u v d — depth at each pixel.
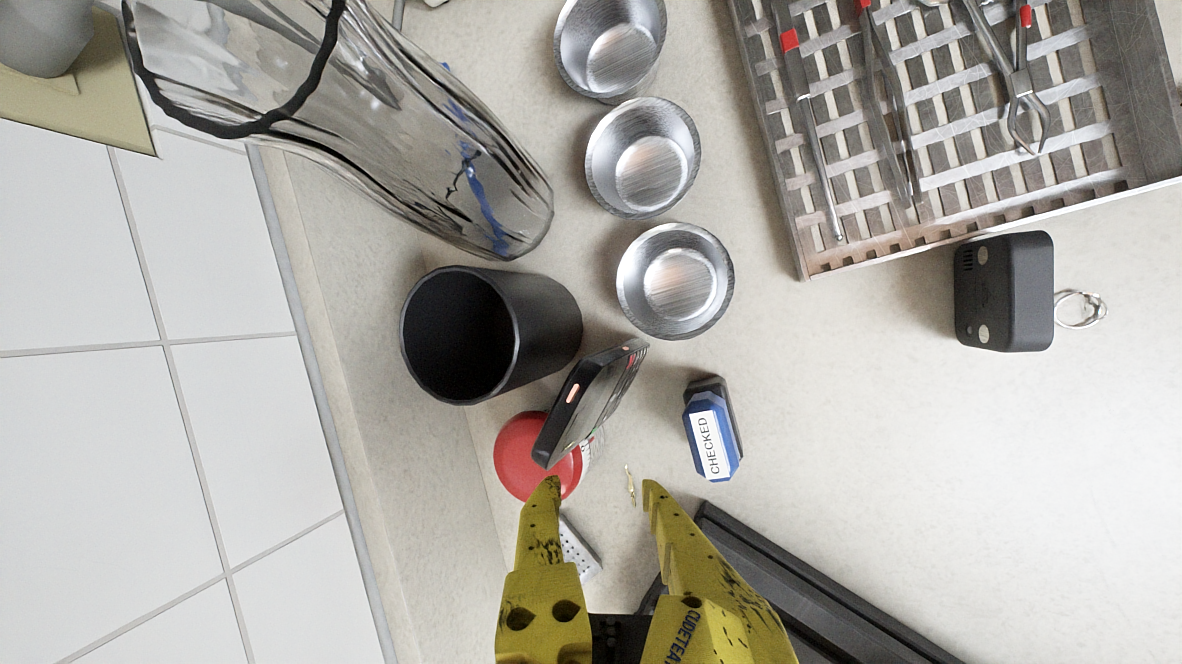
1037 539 0.236
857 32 0.240
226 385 0.210
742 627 0.098
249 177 0.246
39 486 0.150
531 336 0.227
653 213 0.251
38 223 0.166
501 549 0.349
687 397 0.260
